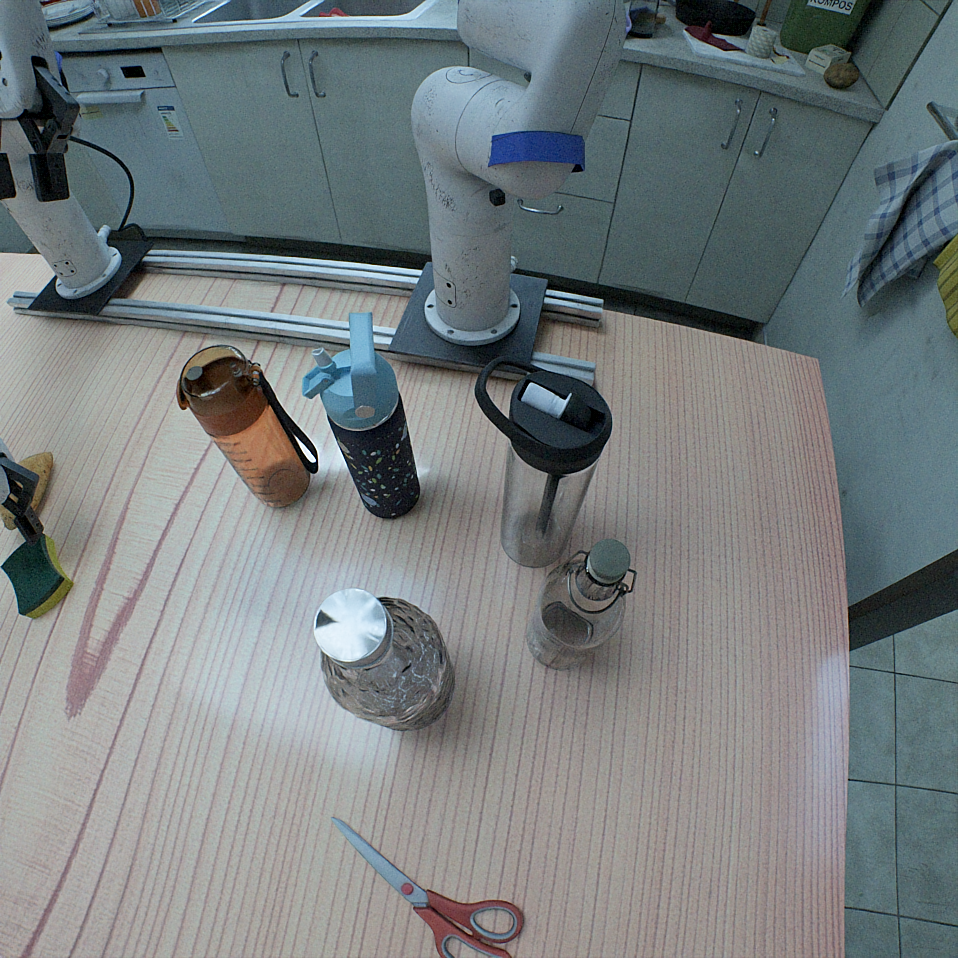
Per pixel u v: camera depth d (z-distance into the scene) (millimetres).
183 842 418
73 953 364
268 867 413
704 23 1157
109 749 456
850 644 1001
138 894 391
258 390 447
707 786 452
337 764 464
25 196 580
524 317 689
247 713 484
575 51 340
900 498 824
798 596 544
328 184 1639
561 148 396
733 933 383
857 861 998
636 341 720
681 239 1516
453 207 508
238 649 515
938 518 708
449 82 415
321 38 1191
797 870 406
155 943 372
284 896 401
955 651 1237
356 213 1727
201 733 471
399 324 682
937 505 716
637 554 570
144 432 645
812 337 1316
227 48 1242
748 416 661
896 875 978
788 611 536
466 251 552
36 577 515
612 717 488
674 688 500
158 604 535
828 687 493
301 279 765
